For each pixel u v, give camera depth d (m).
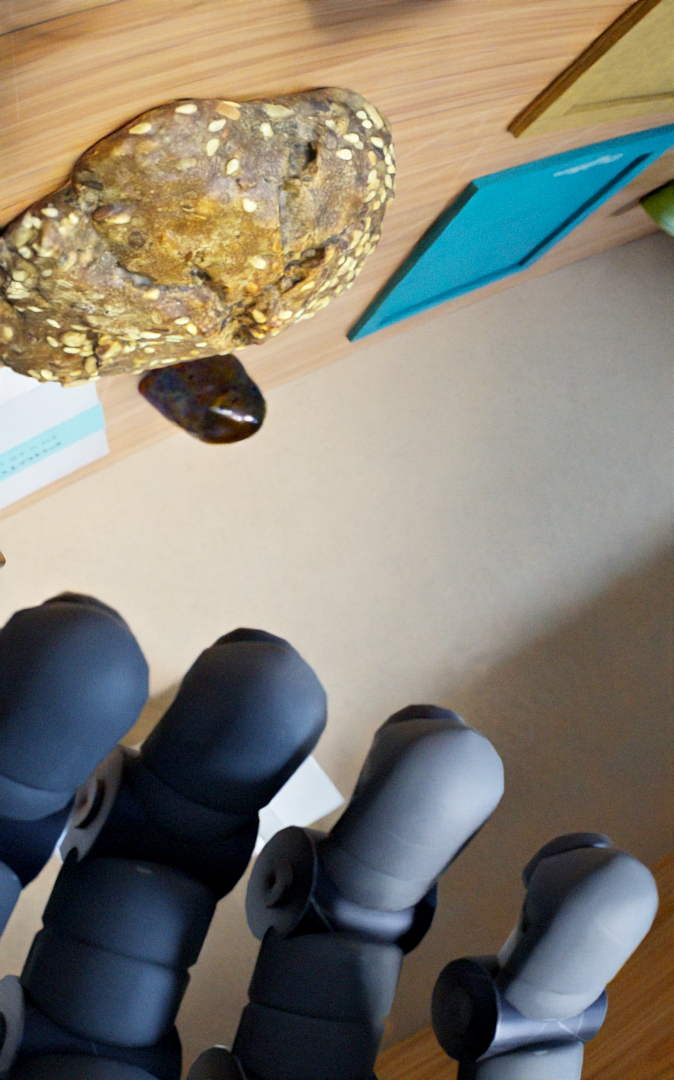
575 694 0.555
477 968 0.071
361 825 0.074
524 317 0.590
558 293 0.603
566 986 0.065
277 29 0.139
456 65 0.189
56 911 0.070
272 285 0.192
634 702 0.567
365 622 0.524
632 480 0.593
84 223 0.160
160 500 0.502
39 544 0.479
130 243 0.166
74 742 0.063
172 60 0.135
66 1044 0.062
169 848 0.074
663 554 0.591
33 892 0.445
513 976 0.067
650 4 0.181
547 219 0.411
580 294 0.608
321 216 0.176
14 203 0.159
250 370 0.441
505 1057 0.065
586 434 0.588
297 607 0.514
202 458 0.513
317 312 0.390
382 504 0.539
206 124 0.148
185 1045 0.450
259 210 0.166
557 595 0.562
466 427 0.563
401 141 0.228
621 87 0.249
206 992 0.460
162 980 0.069
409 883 0.075
